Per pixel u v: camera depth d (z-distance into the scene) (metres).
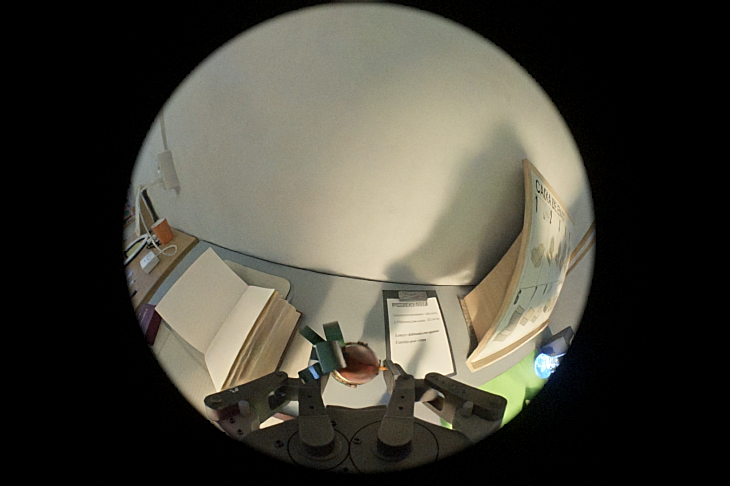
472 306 0.196
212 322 0.104
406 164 0.135
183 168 0.122
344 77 0.078
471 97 0.068
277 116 0.103
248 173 0.148
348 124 0.113
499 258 0.206
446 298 0.233
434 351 0.148
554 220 0.078
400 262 0.231
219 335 0.094
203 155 0.117
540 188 0.074
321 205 0.177
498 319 0.102
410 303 0.221
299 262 0.257
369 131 0.117
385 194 0.160
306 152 0.134
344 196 0.166
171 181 0.116
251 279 0.213
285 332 0.149
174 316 0.056
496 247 0.189
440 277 0.251
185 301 0.081
